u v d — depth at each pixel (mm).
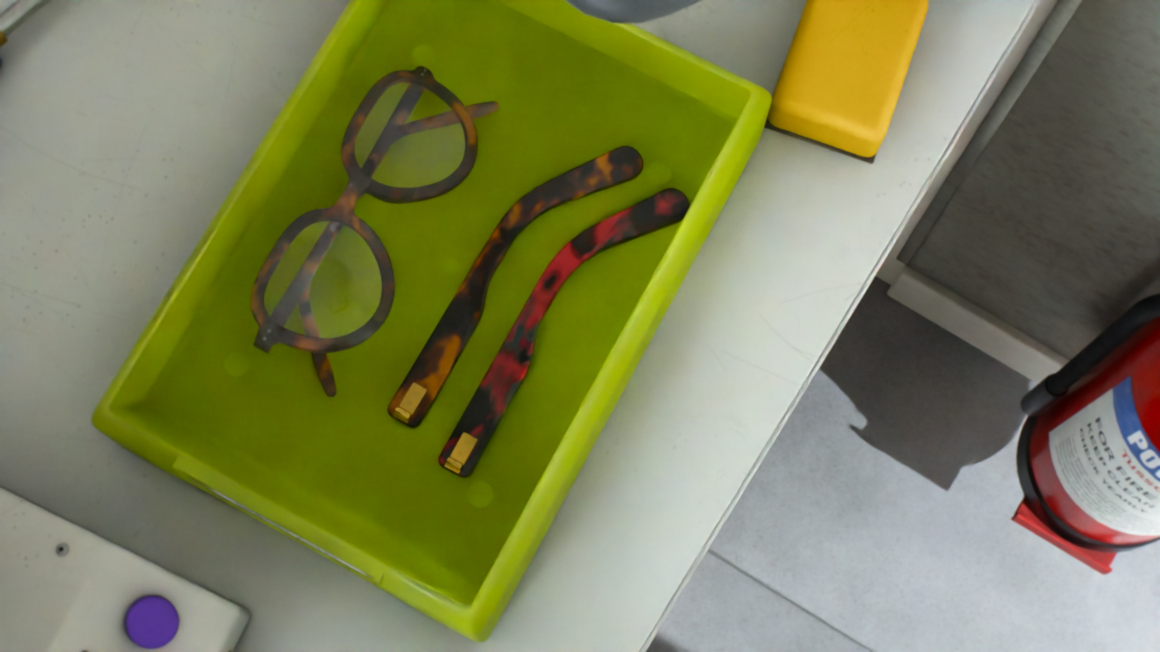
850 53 661
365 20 668
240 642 626
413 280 656
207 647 596
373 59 681
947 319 1559
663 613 629
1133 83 1039
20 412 650
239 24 693
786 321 658
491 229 662
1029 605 1519
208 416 642
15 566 582
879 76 658
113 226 670
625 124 673
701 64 636
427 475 636
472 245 660
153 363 632
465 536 629
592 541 636
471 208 664
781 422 648
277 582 632
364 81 679
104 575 583
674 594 631
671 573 632
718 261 665
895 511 1542
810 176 675
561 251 655
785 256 666
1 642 575
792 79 658
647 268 657
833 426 1564
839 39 662
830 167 676
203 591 597
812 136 671
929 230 1425
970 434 1561
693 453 645
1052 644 1509
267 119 682
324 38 691
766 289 662
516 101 676
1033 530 1367
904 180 674
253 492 593
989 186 1285
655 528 637
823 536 1537
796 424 1565
